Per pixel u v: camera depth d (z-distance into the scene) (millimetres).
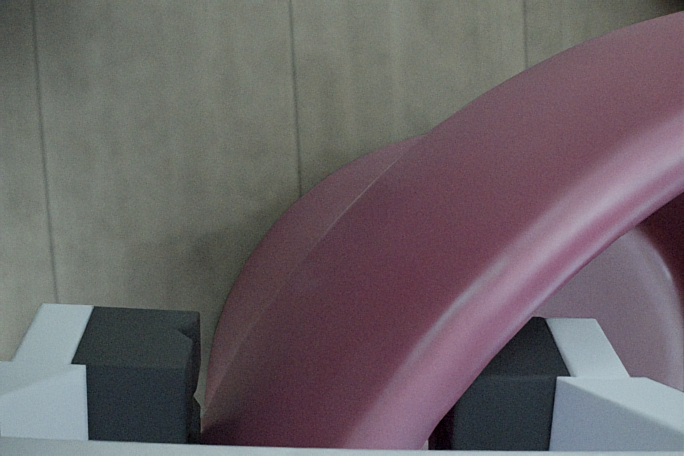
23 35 211
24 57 212
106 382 109
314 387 111
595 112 113
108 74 216
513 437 111
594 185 102
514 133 119
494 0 233
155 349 113
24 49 212
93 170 218
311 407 109
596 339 118
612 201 102
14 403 101
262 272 197
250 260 221
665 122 104
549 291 102
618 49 127
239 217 227
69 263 220
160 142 221
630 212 102
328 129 229
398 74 231
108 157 219
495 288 101
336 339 112
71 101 215
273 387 118
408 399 100
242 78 223
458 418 111
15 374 105
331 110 228
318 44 226
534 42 237
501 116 124
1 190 214
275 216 229
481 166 117
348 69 228
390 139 232
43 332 115
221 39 221
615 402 104
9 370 106
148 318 120
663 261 235
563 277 102
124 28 216
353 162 224
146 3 216
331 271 123
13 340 219
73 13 213
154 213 223
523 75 132
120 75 217
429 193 119
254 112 225
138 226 222
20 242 217
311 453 76
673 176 103
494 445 112
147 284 224
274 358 121
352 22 227
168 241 224
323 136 229
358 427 101
